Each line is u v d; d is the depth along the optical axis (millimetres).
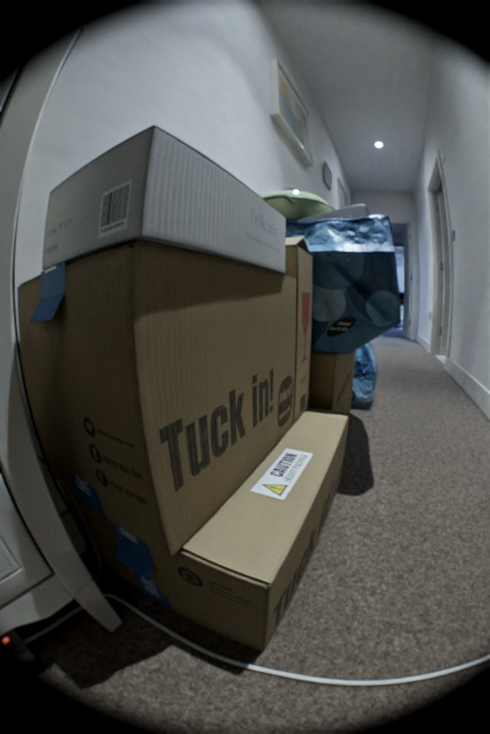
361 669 208
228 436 338
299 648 264
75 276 216
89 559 404
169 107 491
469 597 275
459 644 192
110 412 223
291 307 509
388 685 167
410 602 313
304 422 612
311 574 421
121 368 205
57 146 294
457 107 886
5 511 166
